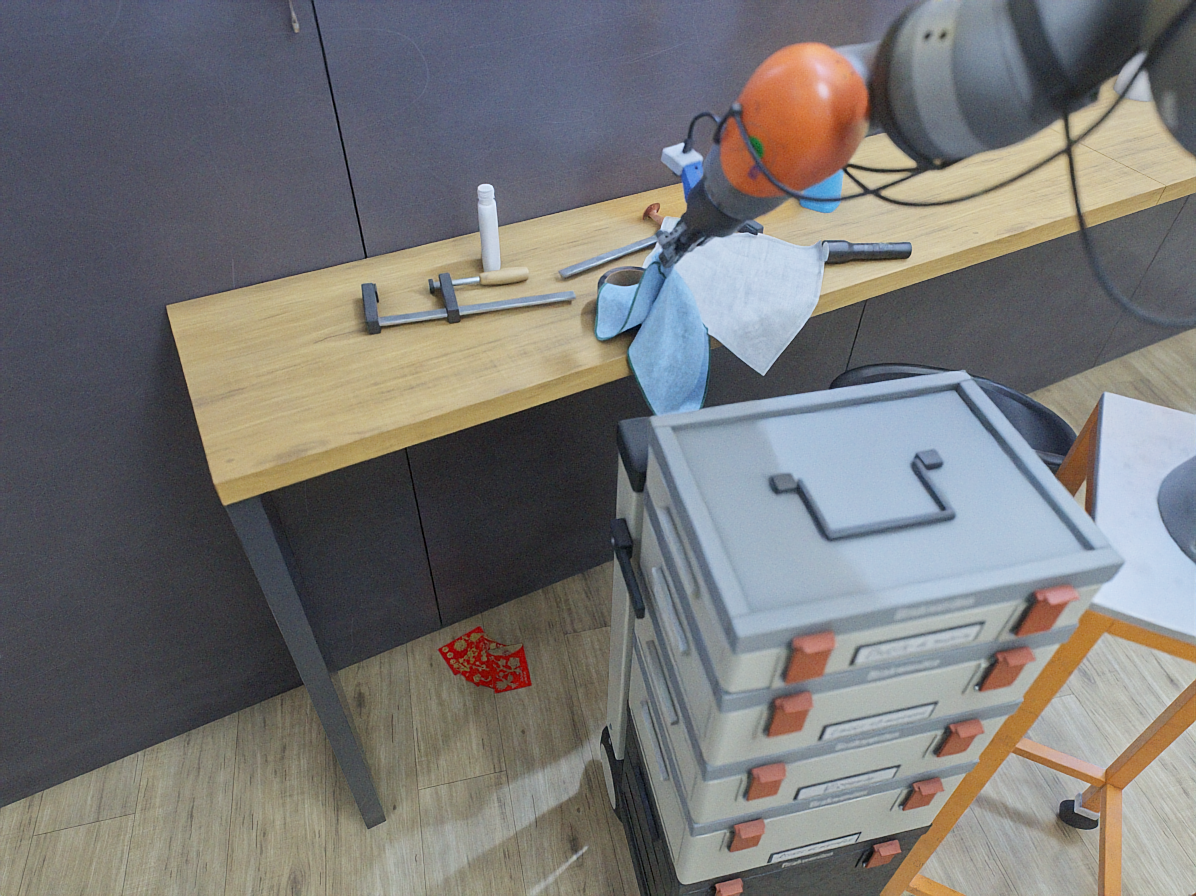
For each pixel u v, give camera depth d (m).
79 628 1.576
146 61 1.054
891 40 0.715
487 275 1.290
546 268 1.346
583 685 2.003
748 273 1.343
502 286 1.308
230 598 1.704
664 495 0.954
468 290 1.299
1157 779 1.874
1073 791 1.850
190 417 1.398
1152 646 0.934
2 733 1.655
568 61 1.305
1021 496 0.907
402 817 1.782
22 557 1.423
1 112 1.021
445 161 1.316
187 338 1.202
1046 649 0.936
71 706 1.693
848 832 1.222
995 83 0.657
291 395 1.121
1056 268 2.358
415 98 1.233
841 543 0.857
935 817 1.334
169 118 1.104
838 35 1.510
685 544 0.896
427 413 1.101
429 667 2.030
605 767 1.758
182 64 1.073
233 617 1.742
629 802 1.573
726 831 1.105
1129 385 2.820
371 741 1.898
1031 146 1.676
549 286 1.310
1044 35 0.627
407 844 1.744
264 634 1.818
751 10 1.397
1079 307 2.563
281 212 1.249
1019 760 1.896
